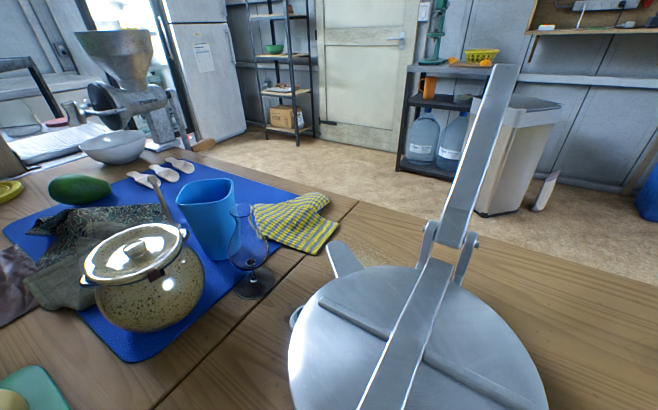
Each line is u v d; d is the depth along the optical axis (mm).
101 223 420
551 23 1876
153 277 251
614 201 2044
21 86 2001
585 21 1790
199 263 306
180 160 652
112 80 2369
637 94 1860
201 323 306
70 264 380
